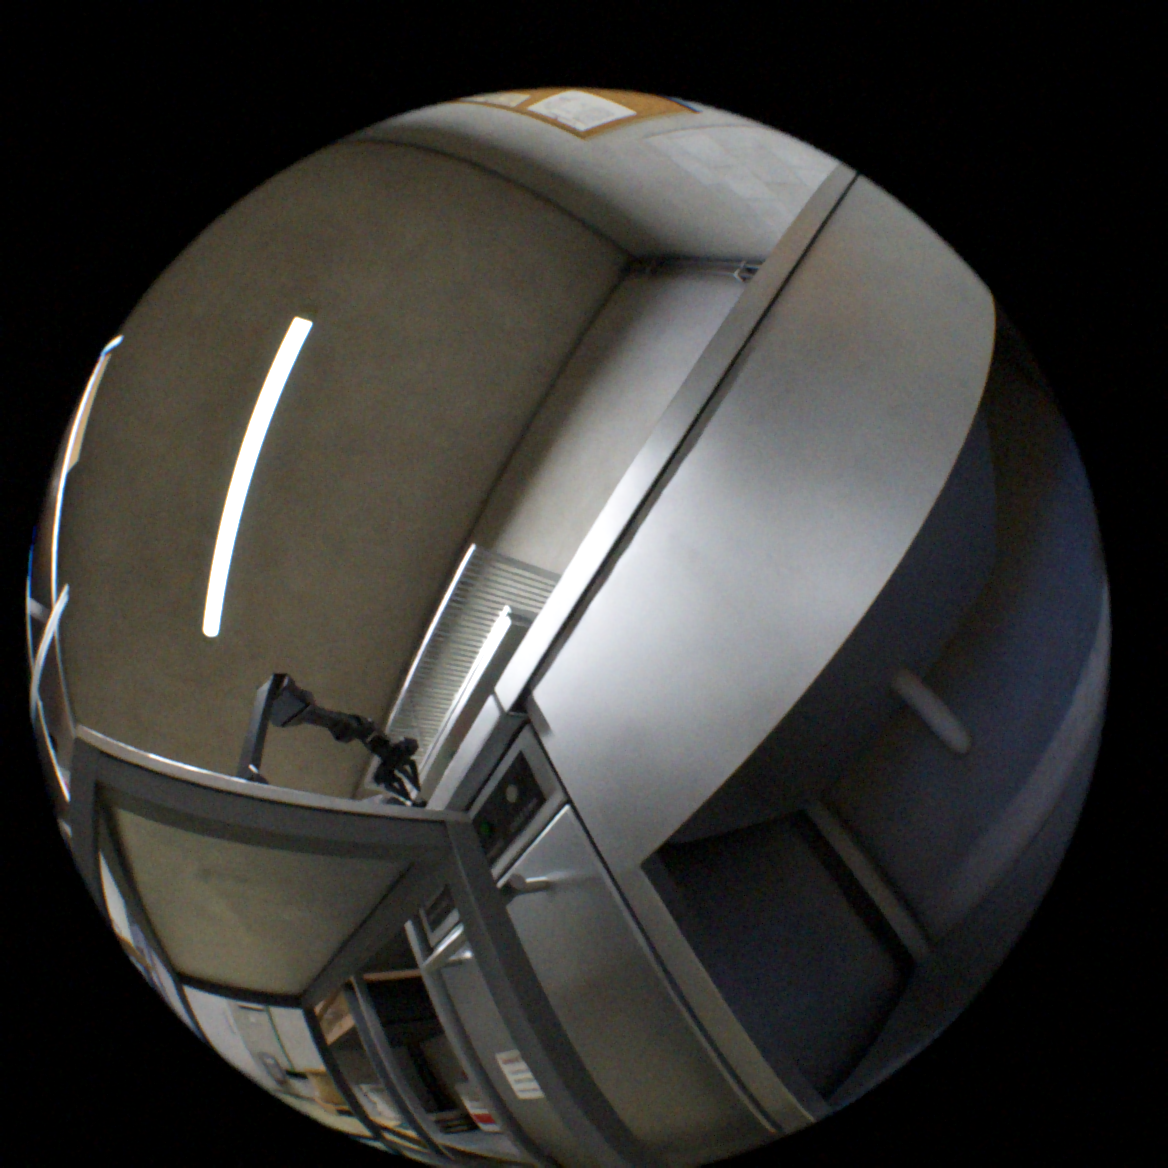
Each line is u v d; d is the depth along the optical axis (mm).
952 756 614
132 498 1301
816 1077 259
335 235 1116
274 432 1547
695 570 403
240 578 1837
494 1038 524
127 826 289
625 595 465
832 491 309
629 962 398
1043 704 465
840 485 304
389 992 1105
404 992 1134
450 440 1940
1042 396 395
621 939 414
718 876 534
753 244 1021
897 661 446
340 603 2180
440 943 686
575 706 490
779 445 352
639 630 442
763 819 567
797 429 339
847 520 297
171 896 381
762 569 350
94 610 1406
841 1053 298
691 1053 306
